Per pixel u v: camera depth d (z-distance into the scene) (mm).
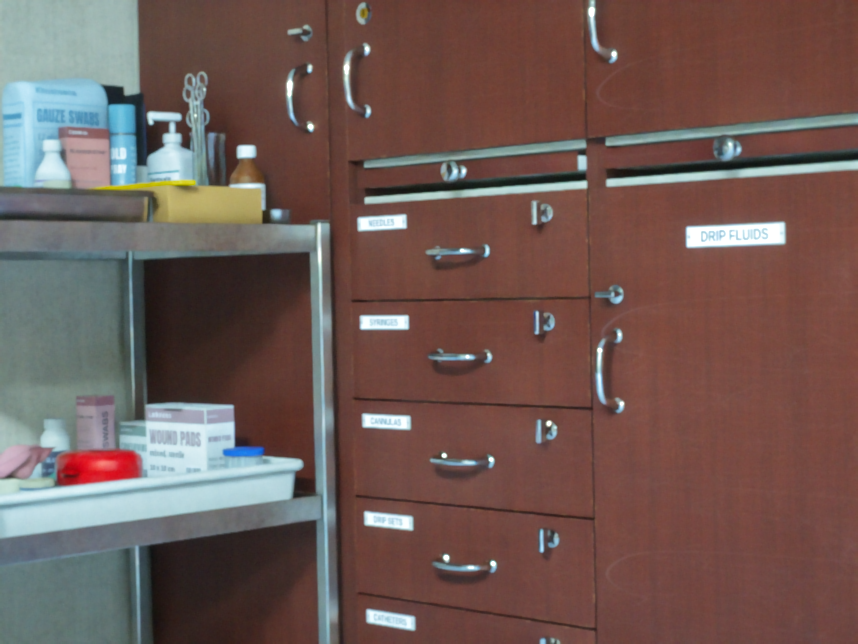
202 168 2835
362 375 2741
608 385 2401
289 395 2863
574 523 2450
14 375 2948
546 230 2471
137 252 3064
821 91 2156
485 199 2550
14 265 2949
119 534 2457
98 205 2476
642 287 2356
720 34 2257
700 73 2281
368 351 2730
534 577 2504
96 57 3070
